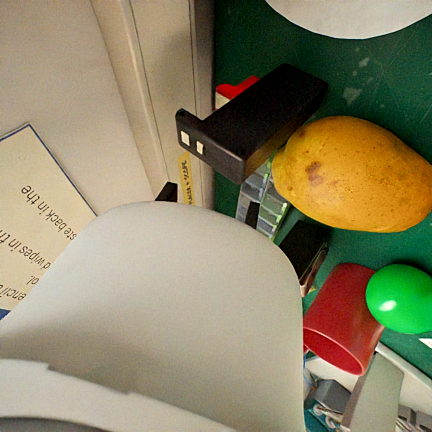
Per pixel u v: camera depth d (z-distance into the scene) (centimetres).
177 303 5.1
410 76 15.8
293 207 31.7
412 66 15.5
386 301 23.0
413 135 17.8
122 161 24.9
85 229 7.4
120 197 27.5
